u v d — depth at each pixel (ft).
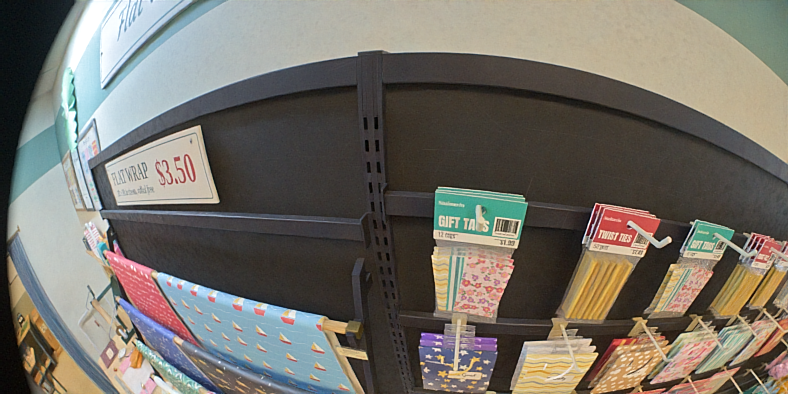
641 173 0.916
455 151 0.923
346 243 1.174
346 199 1.045
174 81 0.819
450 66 0.722
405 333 1.512
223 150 0.895
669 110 0.724
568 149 0.893
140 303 1.397
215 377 1.429
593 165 0.919
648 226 0.794
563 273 1.221
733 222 0.991
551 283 1.259
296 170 0.969
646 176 0.920
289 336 1.134
